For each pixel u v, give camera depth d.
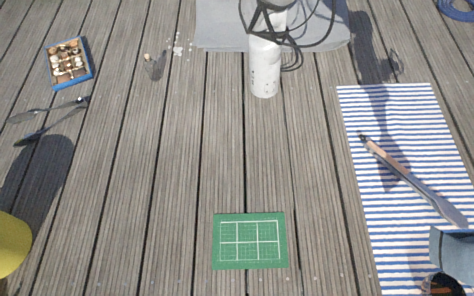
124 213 0.768
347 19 1.013
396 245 0.704
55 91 0.984
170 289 0.675
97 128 0.905
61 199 0.793
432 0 1.166
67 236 0.742
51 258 0.717
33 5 1.226
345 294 0.657
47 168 0.842
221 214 0.756
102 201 0.787
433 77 0.975
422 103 0.910
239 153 0.845
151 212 0.768
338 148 0.842
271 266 0.690
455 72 0.968
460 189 0.769
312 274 0.680
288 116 0.903
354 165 0.813
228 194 0.785
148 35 1.109
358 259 0.693
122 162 0.843
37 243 0.737
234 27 1.077
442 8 1.112
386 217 0.738
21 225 0.719
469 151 0.824
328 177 0.799
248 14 0.667
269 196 0.778
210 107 0.930
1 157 0.865
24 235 0.713
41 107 0.954
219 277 0.684
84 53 1.042
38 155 0.864
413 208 0.748
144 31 1.121
